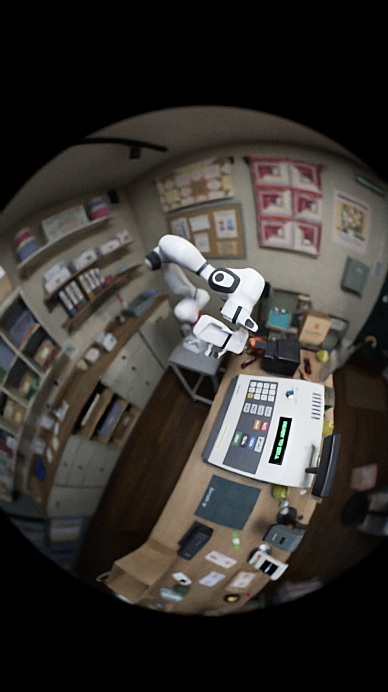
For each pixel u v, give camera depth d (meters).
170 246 0.432
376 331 0.919
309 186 0.322
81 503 0.626
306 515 0.274
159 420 1.611
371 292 0.699
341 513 0.430
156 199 0.840
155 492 1.074
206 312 2.035
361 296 0.815
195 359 0.985
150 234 1.248
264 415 0.474
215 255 1.285
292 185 0.392
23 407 0.424
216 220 0.953
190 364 0.967
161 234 1.228
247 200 0.700
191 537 0.275
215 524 0.350
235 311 0.410
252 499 0.402
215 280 0.405
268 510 0.351
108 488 1.071
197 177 0.561
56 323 0.790
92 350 1.140
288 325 0.923
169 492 1.072
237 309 0.406
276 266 1.136
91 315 1.117
